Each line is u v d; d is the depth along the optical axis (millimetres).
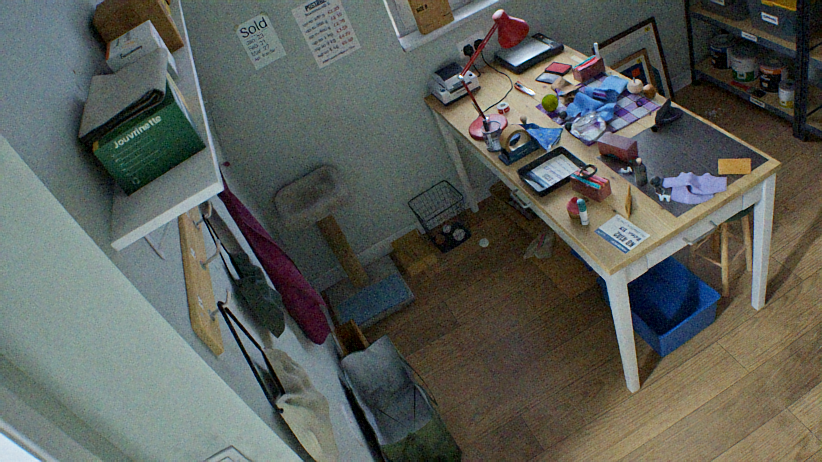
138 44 1304
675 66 3445
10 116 788
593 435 2243
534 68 2795
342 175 3044
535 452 2279
